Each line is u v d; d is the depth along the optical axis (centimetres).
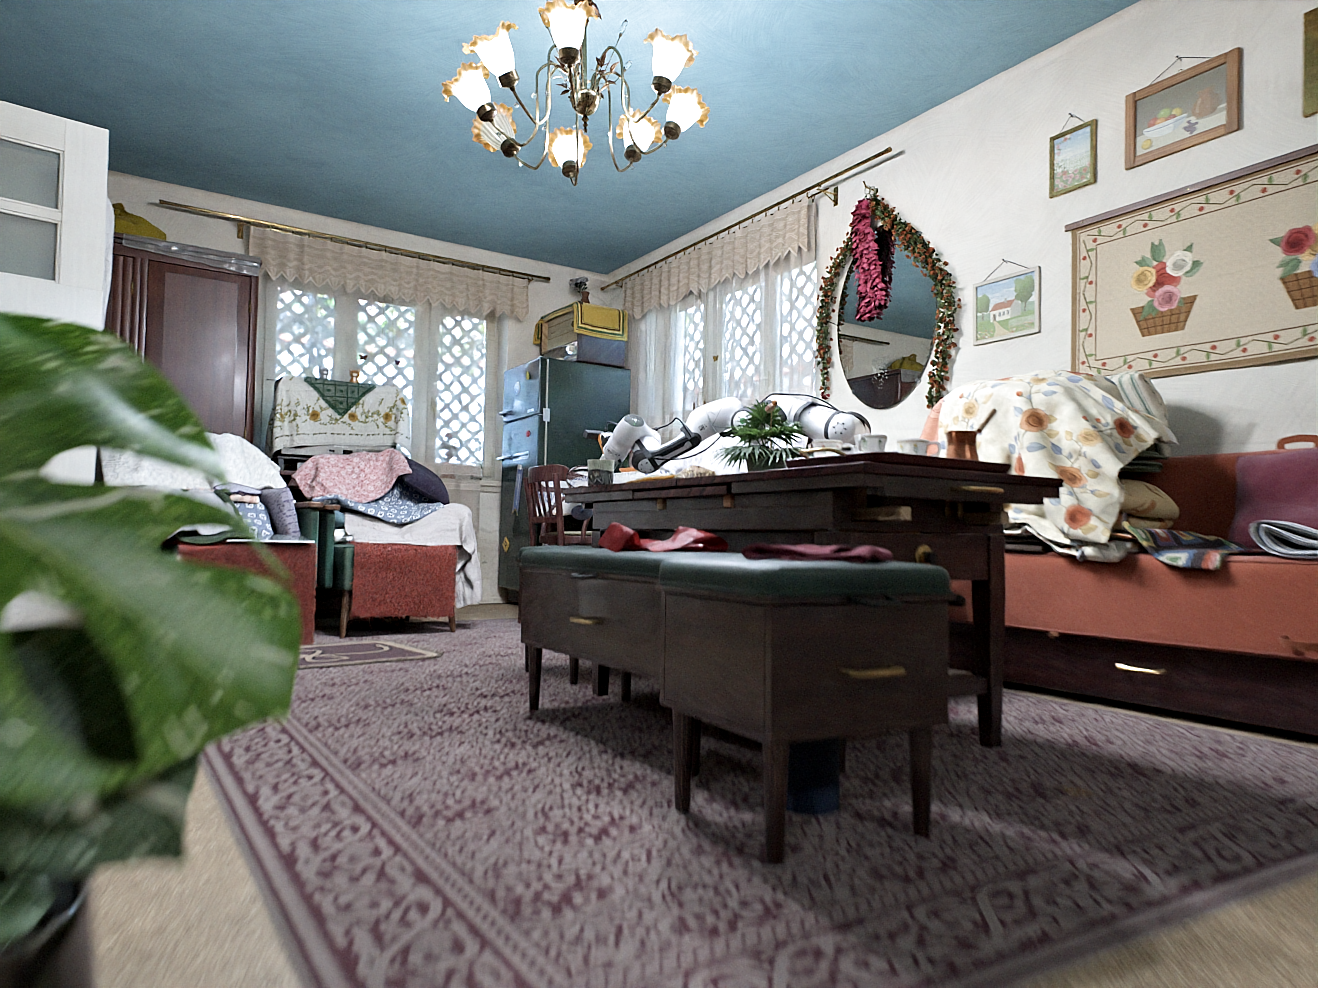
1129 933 103.9
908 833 136.1
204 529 333.1
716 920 103.8
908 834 135.6
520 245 579.7
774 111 394.7
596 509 250.9
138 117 416.3
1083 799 157.1
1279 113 280.1
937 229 389.4
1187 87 302.8
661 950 96.1
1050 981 93.1
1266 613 214.1
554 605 212.3
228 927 102.3
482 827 135.1
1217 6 297.4
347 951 95.2
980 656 196.1
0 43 358.9
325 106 399.3
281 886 112.4
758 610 122.9
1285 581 210.9
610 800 149.6
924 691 132.9
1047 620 261.2
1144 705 255.6
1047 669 264.5
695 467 223.8
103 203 343.2
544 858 122.5
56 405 54.9
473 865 119.7
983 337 365.4
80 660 53.3
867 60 353.1
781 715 120.2
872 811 146.6
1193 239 298.2
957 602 174.8
